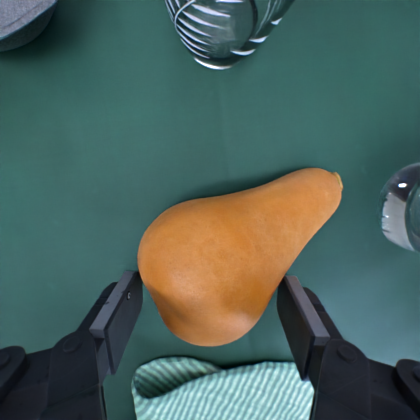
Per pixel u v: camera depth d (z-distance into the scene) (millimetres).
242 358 159
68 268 145
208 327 86
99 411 51
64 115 134
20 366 66
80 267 146
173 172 141
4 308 146
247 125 140
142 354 155
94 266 146
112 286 107
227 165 143
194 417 149
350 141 145
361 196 150
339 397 59
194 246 85
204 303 81
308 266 154
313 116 142
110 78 133
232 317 86
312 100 140
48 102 133
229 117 139
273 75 137
